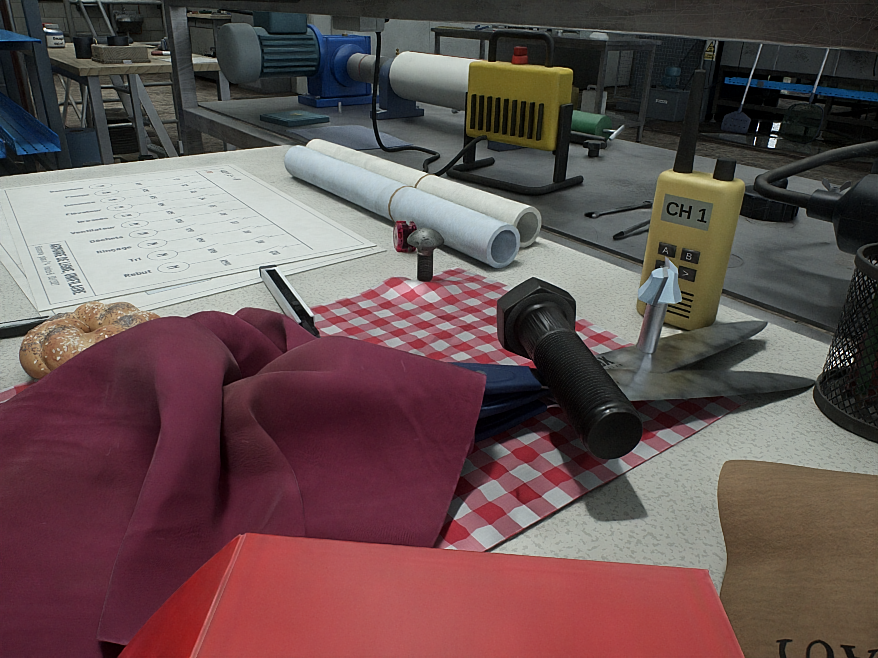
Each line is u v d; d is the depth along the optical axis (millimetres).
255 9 1178
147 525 260
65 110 4107
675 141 6277
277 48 1500
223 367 312
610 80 10495
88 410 336
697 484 344
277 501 276
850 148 727
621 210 871
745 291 636
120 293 537
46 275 567
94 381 342
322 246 652
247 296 544
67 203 762
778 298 622
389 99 1481
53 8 9899
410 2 838
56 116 2702
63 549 284
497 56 8790
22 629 250
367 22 1012
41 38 2575
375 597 149
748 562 253
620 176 1054
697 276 485
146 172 914
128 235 666
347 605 146
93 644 244
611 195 946
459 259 636
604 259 723
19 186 833
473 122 999
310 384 313
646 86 5526
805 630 218
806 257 730
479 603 149
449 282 566
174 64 1579
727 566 261
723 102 7283
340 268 606
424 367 335
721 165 460
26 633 248
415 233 554
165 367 299
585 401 314
